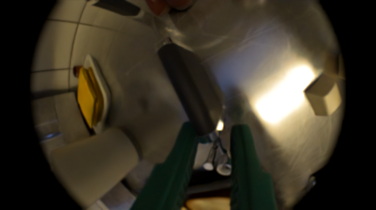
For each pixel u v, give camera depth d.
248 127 0.056
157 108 0.111
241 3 0.063
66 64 0.186
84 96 0.145
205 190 0.081
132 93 0.125
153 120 0.117
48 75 0.145
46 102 0.143
